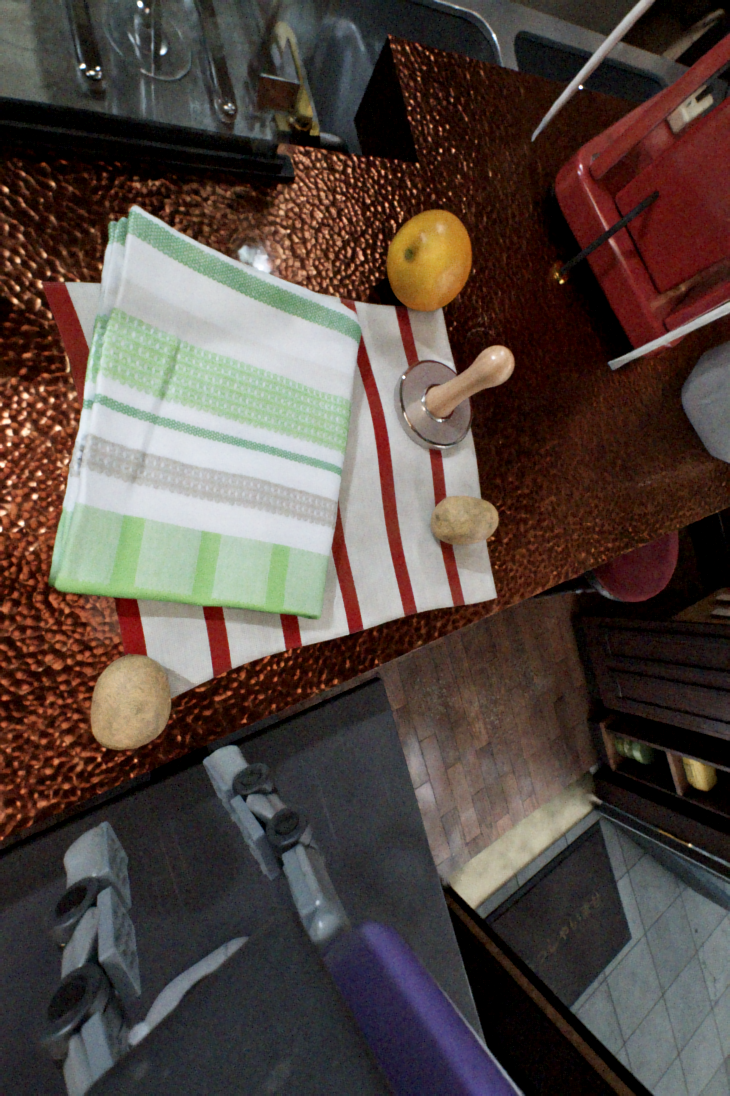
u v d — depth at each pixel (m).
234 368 0.276
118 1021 0.097
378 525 0.334
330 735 0.378
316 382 0.303
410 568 0.343
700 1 1.259
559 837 1.785
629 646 1.666
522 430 0.407
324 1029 0.051
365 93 0.408
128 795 0.312
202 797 0.331
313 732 0.372
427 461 0.357
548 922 1.721
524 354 0.415
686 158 0.371
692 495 0.522
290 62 0.270
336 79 0.745
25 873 0.284
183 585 0.255
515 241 0.419
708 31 1.195
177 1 0.307
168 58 0.302
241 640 0.284
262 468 0.278
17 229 0.247
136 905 0.309
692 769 1.581
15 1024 0.278
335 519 0.303
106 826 0.139
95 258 0.263
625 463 0.471
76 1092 0.082
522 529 0.399
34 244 0.250
